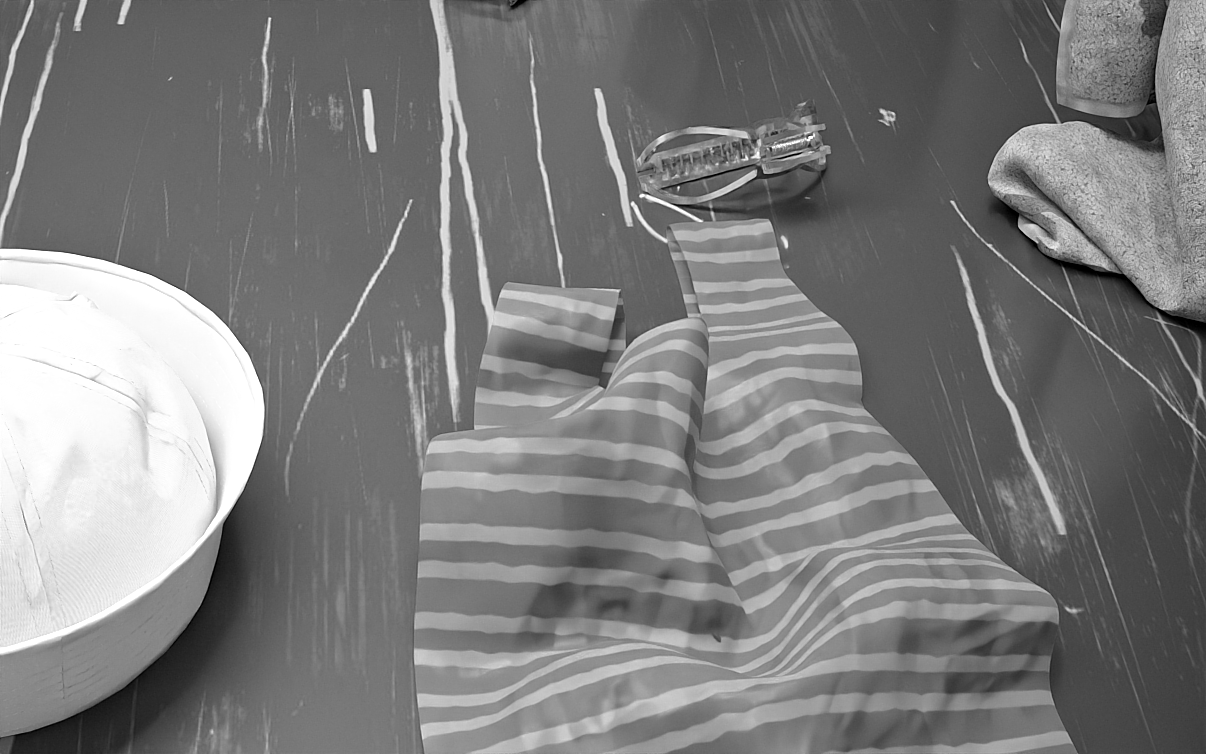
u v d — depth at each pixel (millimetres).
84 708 633
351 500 708
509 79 922
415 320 785
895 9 992
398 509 705
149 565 624
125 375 633
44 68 926
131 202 842
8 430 595
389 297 795
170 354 706
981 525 705
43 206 840
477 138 883
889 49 959
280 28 955
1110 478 726
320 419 740
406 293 797
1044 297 809
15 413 599
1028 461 731
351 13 967
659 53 945
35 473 596
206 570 661
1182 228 781
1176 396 763
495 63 933
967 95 930
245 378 669
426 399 749
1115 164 838
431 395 751
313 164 865
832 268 818
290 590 676
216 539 664
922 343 782
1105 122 919
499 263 814
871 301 802
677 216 842
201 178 856
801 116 842
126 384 629
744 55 947
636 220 839
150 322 707
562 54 941
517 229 832
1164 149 866
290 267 809
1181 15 760
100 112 896
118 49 939
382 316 786
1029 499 716
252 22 959
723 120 901
